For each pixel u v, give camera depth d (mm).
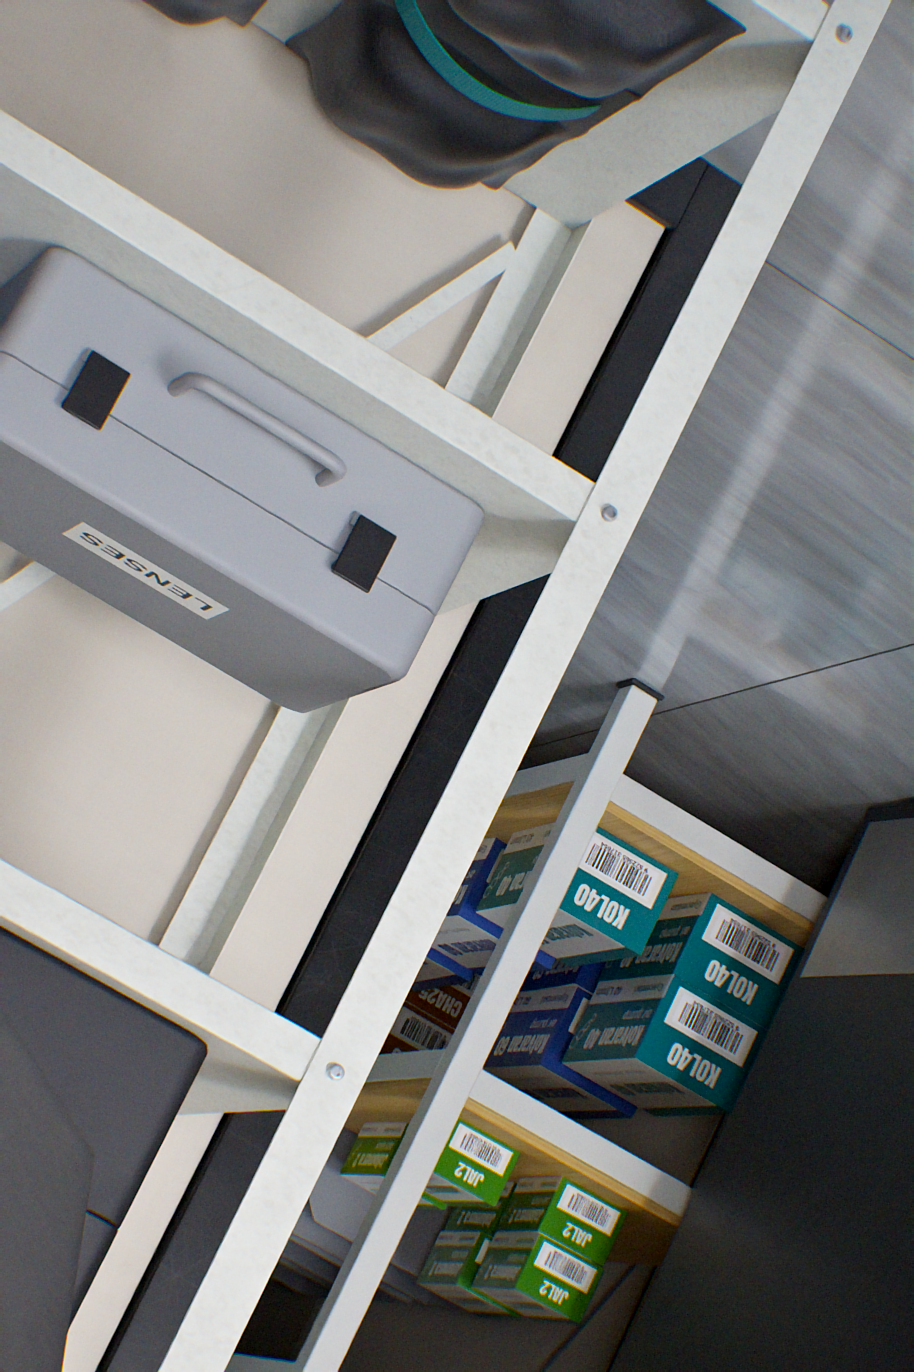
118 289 2206
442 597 2270
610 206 2703
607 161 2639
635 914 4093
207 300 2180
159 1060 2118
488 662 2706
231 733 2629
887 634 3568
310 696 2371
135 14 2671
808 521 3398
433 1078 3896
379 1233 3819
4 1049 72
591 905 4075
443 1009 4887
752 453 3311
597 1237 4017
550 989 4405
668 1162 4422
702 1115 4409
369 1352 4945
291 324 2186
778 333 3058
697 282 2296
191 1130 2579
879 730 3825
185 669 2621
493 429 2230
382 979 2153
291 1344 5227
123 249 2165
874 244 2837
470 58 2547
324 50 2614
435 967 4573
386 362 2207
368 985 2149
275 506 2229
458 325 2742
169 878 2597
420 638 2259
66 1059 2096
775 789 4152
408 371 2212
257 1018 2121
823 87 2351
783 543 3473
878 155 2706
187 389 2192
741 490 3401
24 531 2318
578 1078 4324
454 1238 4209
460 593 2461
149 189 2658
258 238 2687
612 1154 3975
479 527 2288
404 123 2579
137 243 2153
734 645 3785
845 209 2806
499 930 4306
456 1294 4190
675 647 3869
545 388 2764
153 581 2291
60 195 2138
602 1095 4335
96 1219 2091
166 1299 2546
